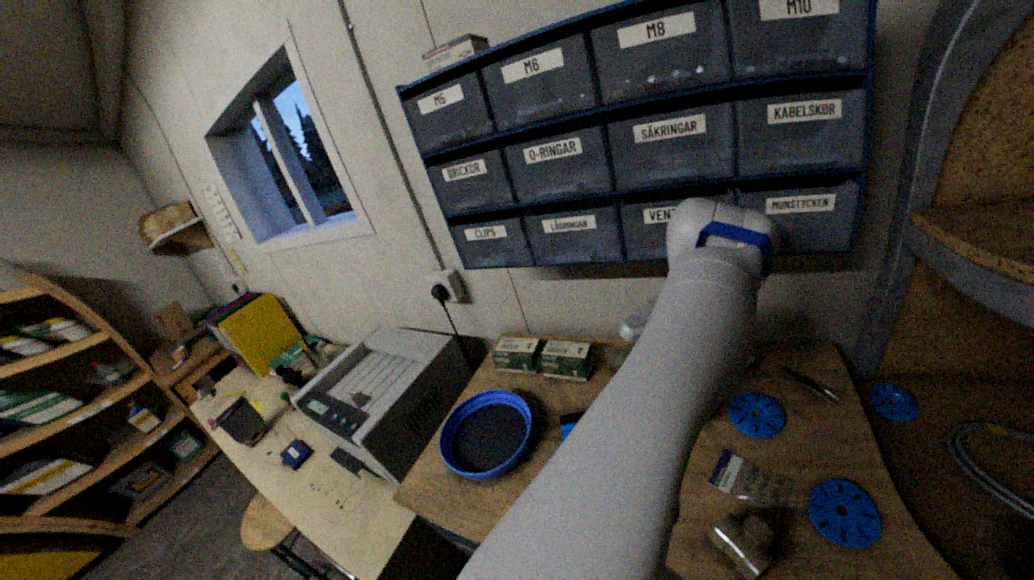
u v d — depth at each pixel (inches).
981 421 13.40
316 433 34.65
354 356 34.86
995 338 14.06
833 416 15.85
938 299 14.47
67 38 34.67
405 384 27.28
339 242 37.29
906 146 12.32
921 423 14.39
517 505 4.64
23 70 38.36
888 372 18.23
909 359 17.05
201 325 62.38
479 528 16.40
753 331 7.05
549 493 4.39
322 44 23.54
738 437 17.17
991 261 8.56
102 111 48.57
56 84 41.24
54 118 48.39
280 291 53.14
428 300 36.42
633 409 5.05
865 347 17.86
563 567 3.16
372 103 24.55
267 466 30.80
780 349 21.72
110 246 57.95
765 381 19.85
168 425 58.60
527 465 19.48
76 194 53.50
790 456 15.00
